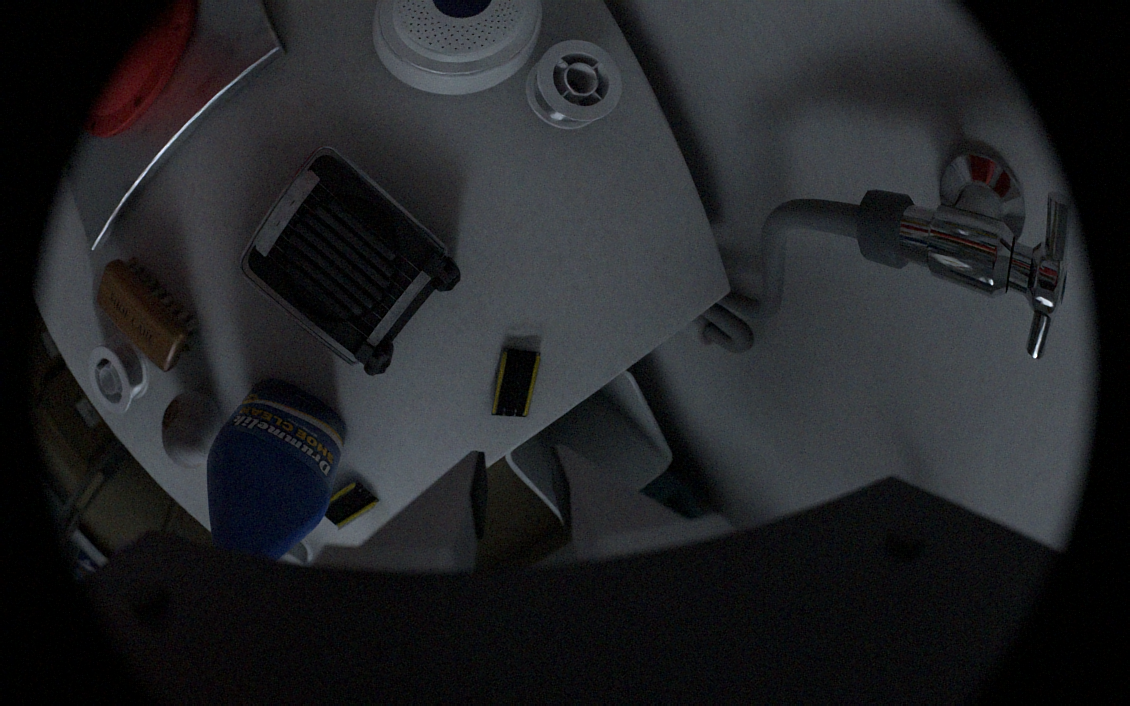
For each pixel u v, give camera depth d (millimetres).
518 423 299
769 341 390
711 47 196
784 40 145
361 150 186
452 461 292
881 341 227
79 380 132
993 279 73
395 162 197
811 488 472
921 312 176
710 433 804
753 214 291
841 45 116
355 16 145
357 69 163
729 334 383
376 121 182
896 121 120
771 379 432
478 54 166
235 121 143
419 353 250
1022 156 57
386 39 146
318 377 230
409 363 250
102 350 125
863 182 169
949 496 201
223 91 123
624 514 73
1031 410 101
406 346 245
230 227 170
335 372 233
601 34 200
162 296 158
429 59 160
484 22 149
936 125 98
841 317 260
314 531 272
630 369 1176
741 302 337
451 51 154
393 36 146
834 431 352
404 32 141
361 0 140
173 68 92
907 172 134
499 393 269
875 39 95
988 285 77
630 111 230
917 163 124
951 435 184
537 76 179
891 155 137
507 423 296
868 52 105
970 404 157
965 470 175
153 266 150
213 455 137
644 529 62
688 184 267
